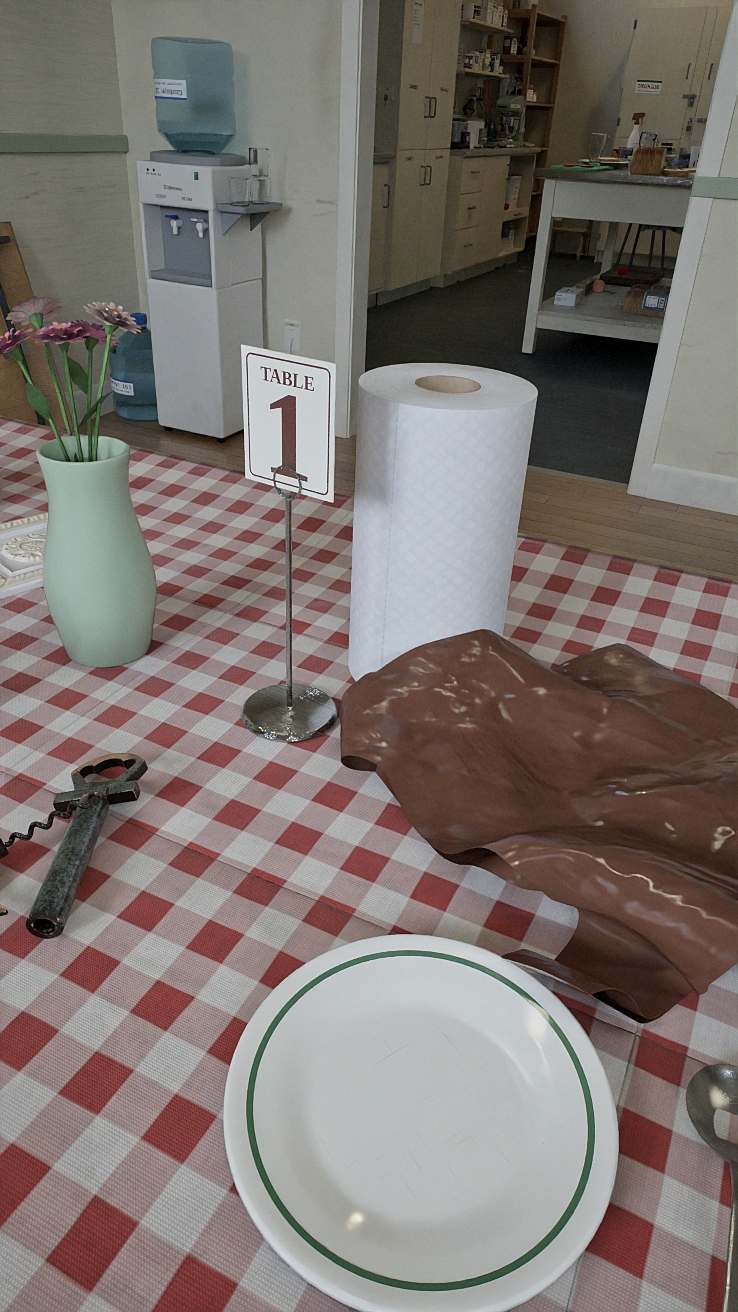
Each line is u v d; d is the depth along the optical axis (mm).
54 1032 431
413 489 594
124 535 667
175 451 3335
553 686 654
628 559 893
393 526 614
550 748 634
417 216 6067
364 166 3120
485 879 530
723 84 2524
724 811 569
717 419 2930
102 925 489
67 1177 370
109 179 3406
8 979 456
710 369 2873
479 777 591
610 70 8044
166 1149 384
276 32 3003
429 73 5685
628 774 607
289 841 551
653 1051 438
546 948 488
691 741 655
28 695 673
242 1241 354
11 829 549
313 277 3331
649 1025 450
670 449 3038
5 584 804
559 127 8413
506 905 514
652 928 447
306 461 556
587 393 4318
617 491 3177
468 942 489
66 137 3157
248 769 609
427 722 623
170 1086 410
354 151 3048
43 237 3198
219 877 522
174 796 582
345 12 2869
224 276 3161
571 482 3237
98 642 692
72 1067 415
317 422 538
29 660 715
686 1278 354
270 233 3329
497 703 648
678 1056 436
